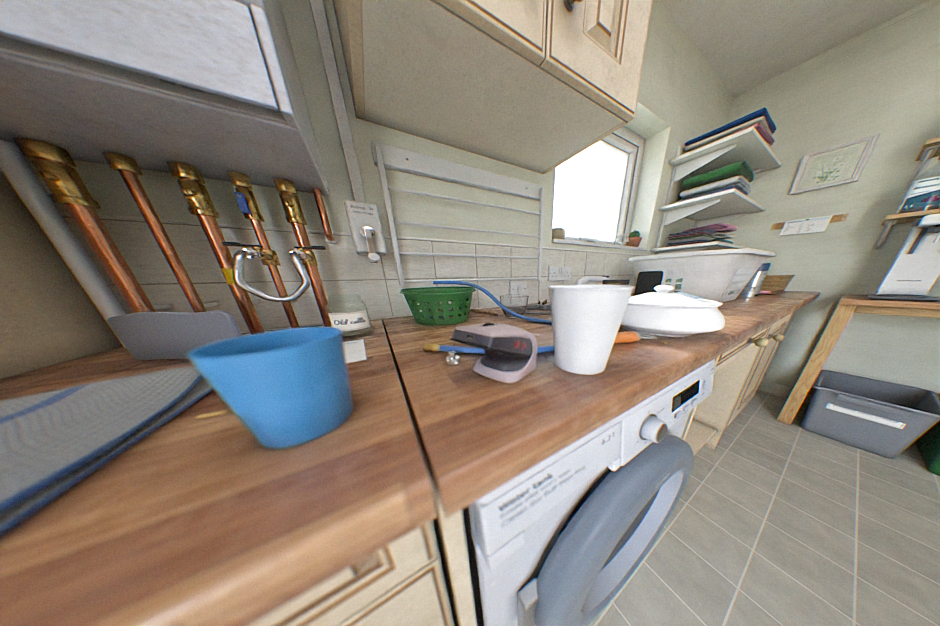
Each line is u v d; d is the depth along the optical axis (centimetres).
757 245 132.8
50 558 9.0
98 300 35.9
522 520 20.6
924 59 86.8
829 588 53.5
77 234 35.9
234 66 22.5
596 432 25.4
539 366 27.2
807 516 69.3
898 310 82.4
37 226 32.9
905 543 62.0
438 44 33.9
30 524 10.3
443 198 60.2
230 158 34.3
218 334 30.8
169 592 7.9
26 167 30.5
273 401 13.0
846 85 100.8
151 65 20.2
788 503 73.3
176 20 20.2
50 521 10.4
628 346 34.1
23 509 10.6
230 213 43.6
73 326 34.3
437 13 30.0
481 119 50.1
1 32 16.9
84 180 34.9
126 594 7.9
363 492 11.5
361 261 57.1
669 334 38.4
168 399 19.1
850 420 95.0
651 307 37.8
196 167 36.7
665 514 46.9
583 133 55.8
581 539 27.3
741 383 84.2
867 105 97.7
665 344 34.7
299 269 37.0
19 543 9.5
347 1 28.5
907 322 99.6
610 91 45.0
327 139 47.6
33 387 24.3
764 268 93.3
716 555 60.2
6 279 29.0
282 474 12.7
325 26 41.5
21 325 29.4
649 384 23.5
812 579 55.1
